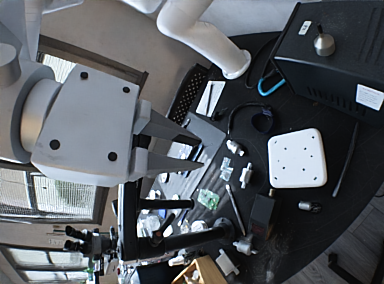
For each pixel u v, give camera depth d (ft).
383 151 0.458
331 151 0.712
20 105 0.173
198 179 1.675
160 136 0.510
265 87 1.210
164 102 3.801
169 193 2.106
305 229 0.725
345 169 0.608
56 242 4.275
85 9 1.919
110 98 0.318
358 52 0.335
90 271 5.598
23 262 3.802
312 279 1.772
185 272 1.245
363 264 1.213
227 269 0.982
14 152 0.182
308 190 0.783
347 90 0.462
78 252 5.047
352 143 0.598
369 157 0.520
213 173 1.519
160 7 1.985
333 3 0.385
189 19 0.969
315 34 0.479
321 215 0.674
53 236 4.084
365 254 1.253
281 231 0.847
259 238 0.957
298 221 0.778
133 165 0.331
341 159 0.654
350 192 0.573
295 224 0.787
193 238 0.945
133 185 0.871
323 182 0.647
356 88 0.403
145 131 0.471
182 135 0.507
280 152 0.899
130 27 2.520
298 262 0.681
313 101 0.850
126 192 0.820
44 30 1.737
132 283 1.430
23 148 0.217
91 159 0.248
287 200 0.880
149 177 4.676
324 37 0.390
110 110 0.309
